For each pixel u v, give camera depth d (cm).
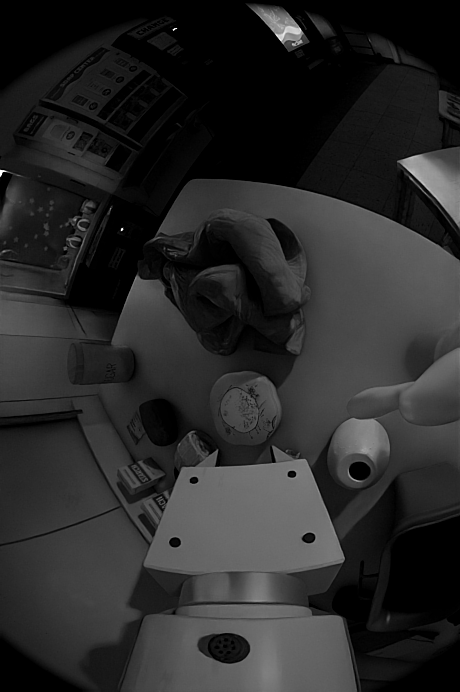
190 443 32.5
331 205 24.7
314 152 97.9
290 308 23.2
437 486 13.2
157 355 44.9
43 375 56.7
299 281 24.8
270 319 25.2
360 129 74.1
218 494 11.8
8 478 25.4
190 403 39.5
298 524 8.7
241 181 33.3
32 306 82.4
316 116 89.7
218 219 23.2
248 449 32.8
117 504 39.7
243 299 24.5
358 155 81.5
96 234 93.4
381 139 68.0
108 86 36.6
